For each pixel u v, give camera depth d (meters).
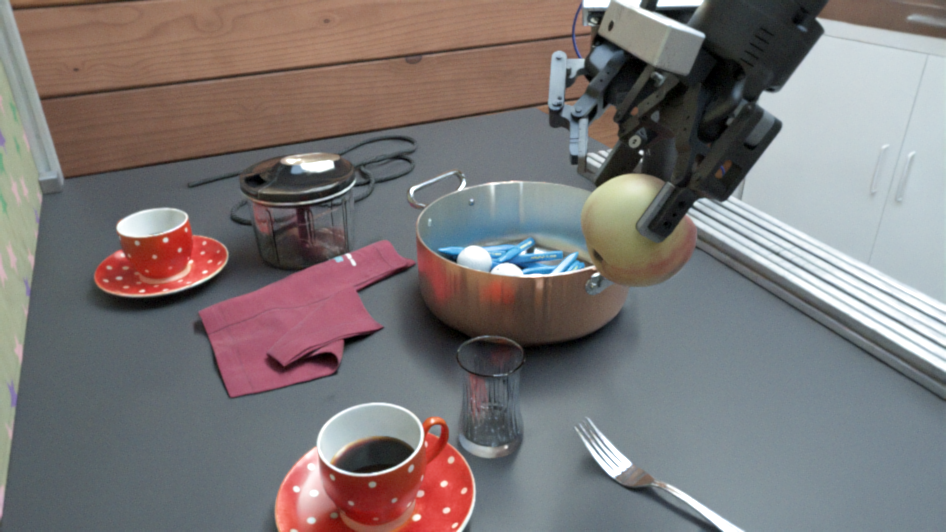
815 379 0.733
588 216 0.516
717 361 0.761
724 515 0.584
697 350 0.779
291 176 0.907
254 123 1.862
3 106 1.021
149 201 1.142
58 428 0.684
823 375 0.739
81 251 0.997
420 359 0.771
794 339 0.794
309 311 0.848
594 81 0.580
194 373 0.755
